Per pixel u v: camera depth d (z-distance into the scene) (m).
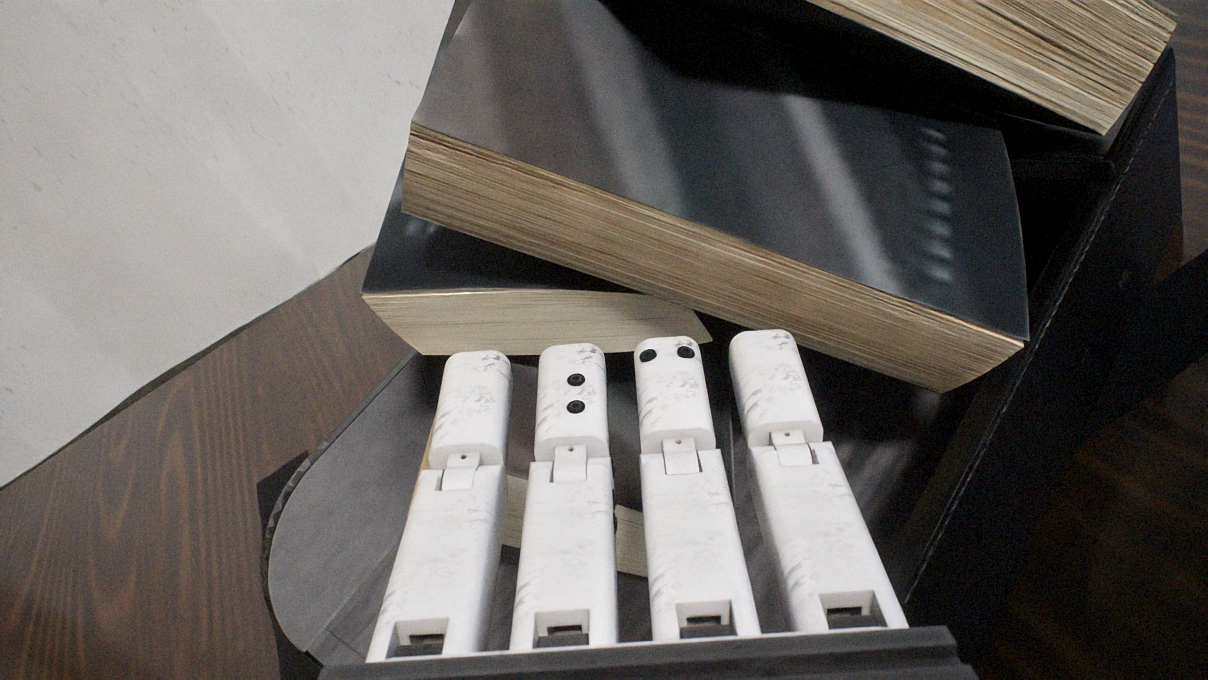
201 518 0.519
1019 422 0.263
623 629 0.326
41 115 0.578
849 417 0.352
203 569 0.481
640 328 0.291
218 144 0.625
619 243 0.242
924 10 0.243
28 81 0.566
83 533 0.566
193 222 0.641
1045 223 0.382
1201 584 0.259
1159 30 0.281
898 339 0.251
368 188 0.683
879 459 0.331
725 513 0.140
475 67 0.237
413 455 0.416
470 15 0.249
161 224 0.636
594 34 0.261
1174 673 0.246
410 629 0.126
